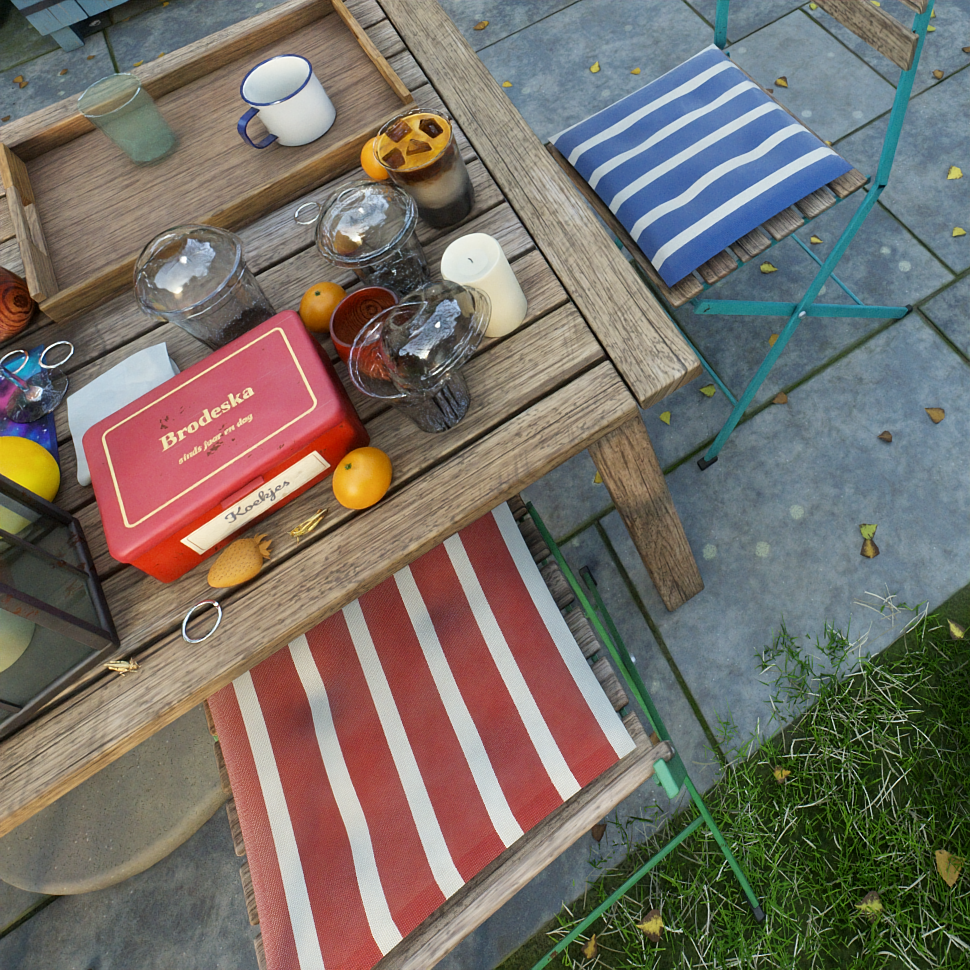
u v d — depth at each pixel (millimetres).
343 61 1265
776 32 2267
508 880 613
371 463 834
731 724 1346
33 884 1333
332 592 812
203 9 2693
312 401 844
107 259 1095
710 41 2284
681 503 1557
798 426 1611
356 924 861
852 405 1620
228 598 824
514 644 981
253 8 2662
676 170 1362
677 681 1391
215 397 863
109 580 853
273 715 980
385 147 988
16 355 1034
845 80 2126
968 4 2225
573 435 868
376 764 932
